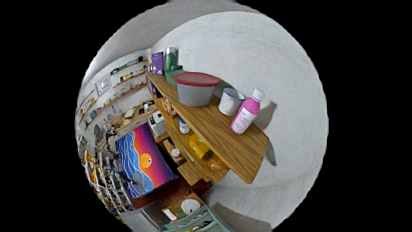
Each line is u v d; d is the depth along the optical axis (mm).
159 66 514
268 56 106
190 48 311
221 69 277
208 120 249
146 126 1455
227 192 712
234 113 272
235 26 89
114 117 1074
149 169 924
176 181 1410
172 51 363
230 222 175
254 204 225
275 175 230
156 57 446
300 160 94
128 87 1050
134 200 652
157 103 741
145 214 266
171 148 1081
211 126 234
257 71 173
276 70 115
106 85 535
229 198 543
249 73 201
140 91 1370
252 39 99
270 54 95
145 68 1015
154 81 447
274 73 127
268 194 208
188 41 282
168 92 340
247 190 458
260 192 296
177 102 291
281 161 197
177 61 464
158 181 839
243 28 79
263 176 310
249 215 151
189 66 406
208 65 310
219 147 191
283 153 186
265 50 98
